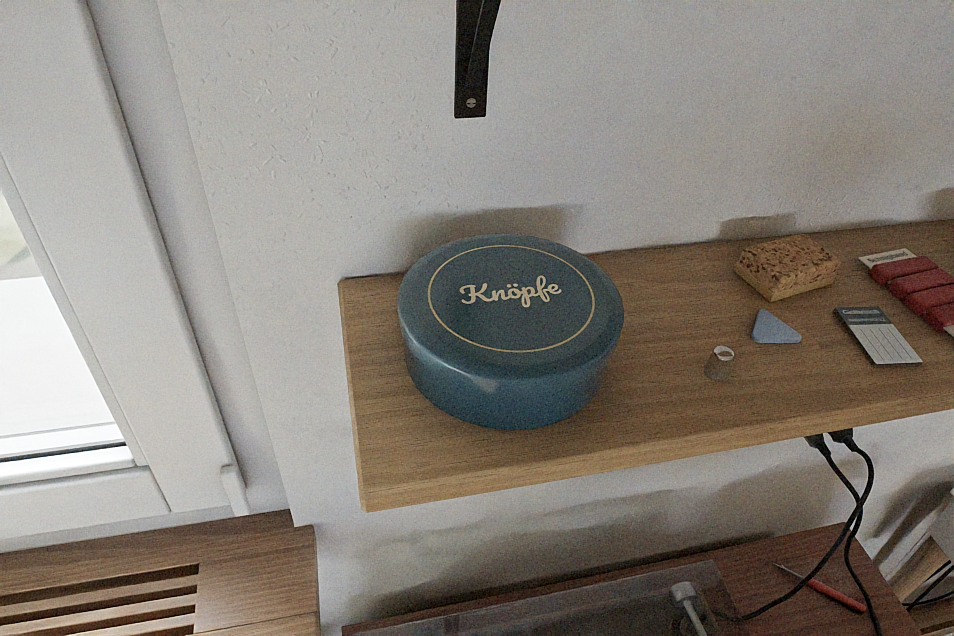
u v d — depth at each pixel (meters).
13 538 0.668
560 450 0.397
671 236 0.564
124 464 0.612
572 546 0.900
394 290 0.504
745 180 0.541
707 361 0.450
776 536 1.040
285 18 0.382
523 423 0.401
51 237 0.439
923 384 0.453
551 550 0.894
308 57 0.399
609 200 0.523
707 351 0.469
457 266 0.442
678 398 0.433
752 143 0.517
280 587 0.669
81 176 0.417
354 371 0.439
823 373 0.457
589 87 0.455
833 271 0.524
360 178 0.461
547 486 0.783
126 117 0.421
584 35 0.429
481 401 0.390
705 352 0.468
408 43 0.407
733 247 0.569
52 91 0.380
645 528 0.915
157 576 0.684
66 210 0.430
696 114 0.488
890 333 0.485
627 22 0.430
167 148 0.440
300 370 0.570
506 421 0.399
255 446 0.657
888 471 0.978
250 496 0.708
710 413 0.425
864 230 0.601
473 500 0.767
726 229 0.573
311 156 0.442
